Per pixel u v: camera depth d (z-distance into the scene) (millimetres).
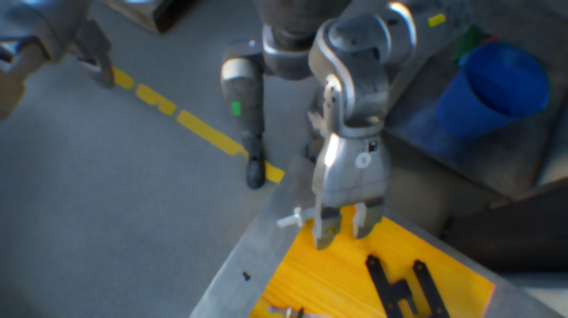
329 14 516
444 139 1212
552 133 1295
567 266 791
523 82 1082
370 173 336
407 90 1277
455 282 499
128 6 1584
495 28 718
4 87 176
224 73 696
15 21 174
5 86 176
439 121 1228
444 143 1206
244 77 684
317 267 503
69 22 200
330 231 376
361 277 499
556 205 775
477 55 1082
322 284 495
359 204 388
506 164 1184
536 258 851
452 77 1301
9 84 178
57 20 190
